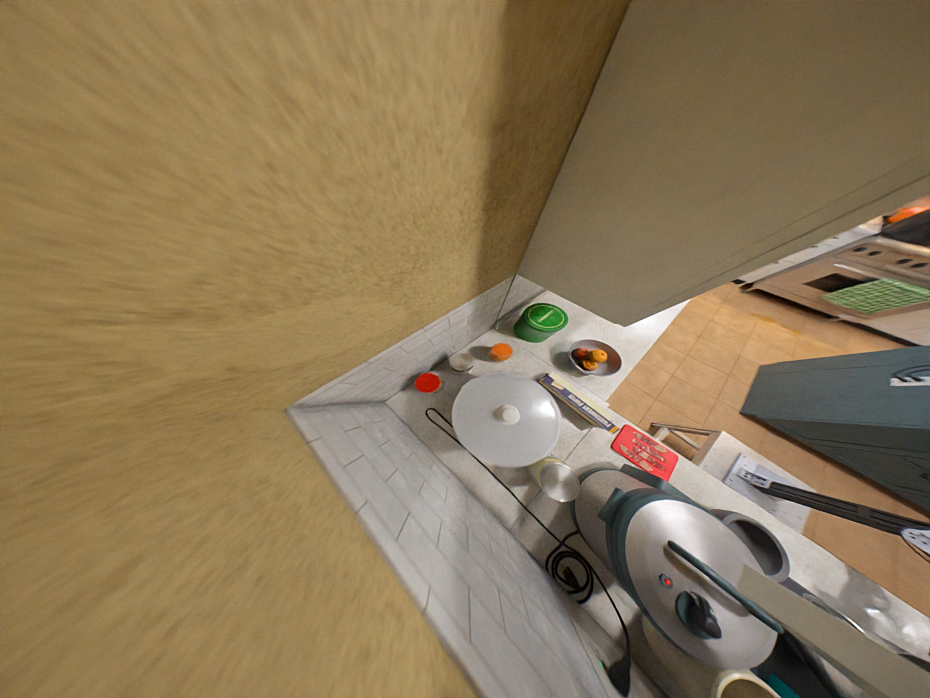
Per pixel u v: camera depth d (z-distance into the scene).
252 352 0.215
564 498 0.517
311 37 0.096
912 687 0.152
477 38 0.132
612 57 0.200
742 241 0.237
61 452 0.145
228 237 0.132
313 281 0.195
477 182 0.226
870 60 0.137
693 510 0.440
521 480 0.653
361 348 0.352
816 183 0.181
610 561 0.437
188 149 0.098
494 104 0.171
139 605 0.119
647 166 0.241
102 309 0.122
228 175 0.112
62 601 0.106
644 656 0.471
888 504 1.293
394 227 0.204
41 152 0.079
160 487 0.166
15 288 0.098
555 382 0.736
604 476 0.594
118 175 0.092
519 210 0.323
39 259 0.096
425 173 0.181
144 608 0.119
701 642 0.337
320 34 0.096
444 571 0.292
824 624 0.192
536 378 0.850
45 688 0.089
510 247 0.408
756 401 1.576
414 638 0.203
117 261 0.112
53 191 0.086
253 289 0.167
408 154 0.160
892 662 0.162
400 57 0.118
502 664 0.237
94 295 0.116
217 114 0.096
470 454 0.691
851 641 0.178
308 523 0.223
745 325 2.096
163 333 0.151
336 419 0.429
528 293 0.863
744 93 0.172
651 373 1.772
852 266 1.725
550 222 0.374
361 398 0.567
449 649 0.214
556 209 0.349
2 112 0.070
